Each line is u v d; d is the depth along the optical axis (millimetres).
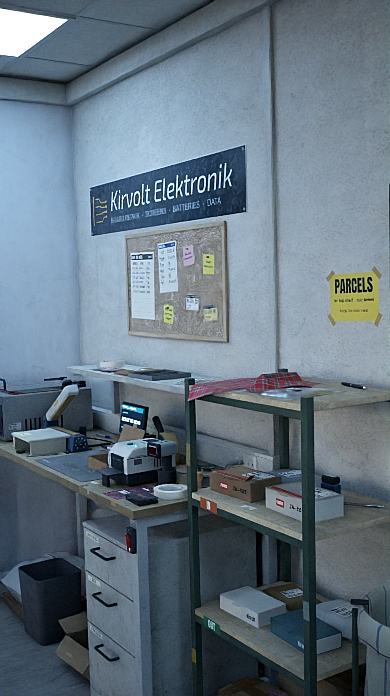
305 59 2540
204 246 3090
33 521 4066
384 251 2312
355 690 1976
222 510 2336
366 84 2325
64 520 4161
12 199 3909
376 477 2402
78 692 3016
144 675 2508
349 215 2423
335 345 2516
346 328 2468
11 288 3932
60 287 4075
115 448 2795
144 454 2734
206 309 3106
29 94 3878
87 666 3040
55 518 4132
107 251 3817
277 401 2083
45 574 3637
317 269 2563
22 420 3588
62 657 3167
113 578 2644
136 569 2480
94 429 3856
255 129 2784
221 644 2725
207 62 3003
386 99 2264
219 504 2350
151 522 2495
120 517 2860
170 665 2614
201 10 2934
